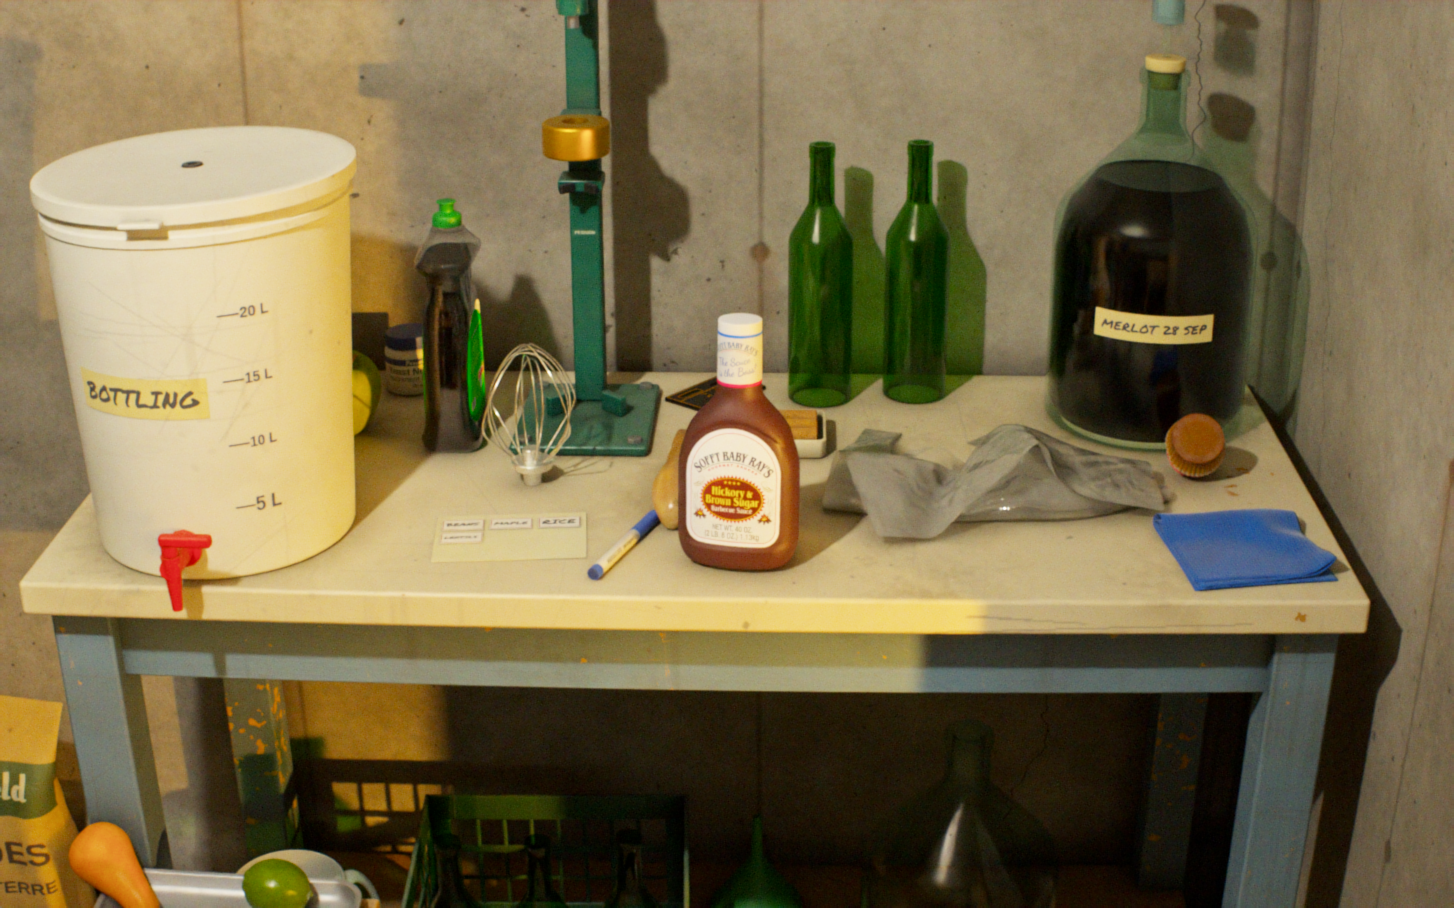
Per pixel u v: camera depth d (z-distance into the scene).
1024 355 2.330
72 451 2.423
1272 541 1.871
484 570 1.841
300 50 2.213
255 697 2.459
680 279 2.308
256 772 2.504
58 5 2.197
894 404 2.237
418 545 1.892
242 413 1.755
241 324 1.720
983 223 2.268
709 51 2.200
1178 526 1.895
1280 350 2.315
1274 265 2.273
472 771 2.585
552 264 2.306
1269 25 2.161
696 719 2.540
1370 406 1.946
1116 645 1.847
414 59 2.214
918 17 2.176
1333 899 2.027
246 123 2.249
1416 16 1.763
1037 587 1.804
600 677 1.879
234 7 2.194
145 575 1.828
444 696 2.541
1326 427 2.119
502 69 2.216
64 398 2.394
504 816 2.404
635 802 2.399
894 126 2.227
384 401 2.252
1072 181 2.244
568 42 2.054
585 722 2.548
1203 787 2.558
